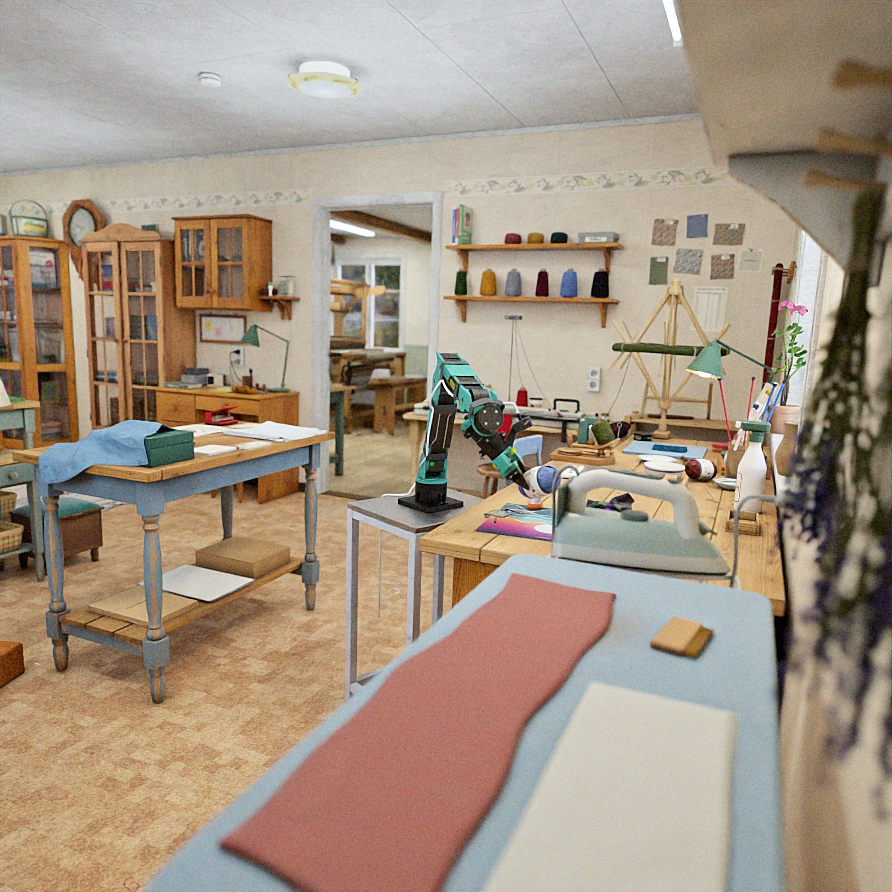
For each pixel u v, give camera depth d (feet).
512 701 2.156
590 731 2.028
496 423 5.166
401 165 14.533
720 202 12.182
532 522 5.658
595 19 8.643
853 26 1.522
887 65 1.729
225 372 17.251
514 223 13.733
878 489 1.032
